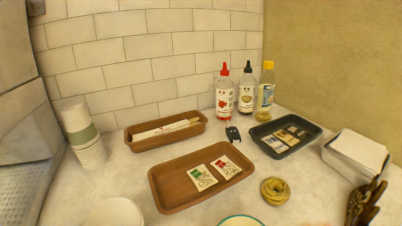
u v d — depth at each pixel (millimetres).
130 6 377
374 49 252
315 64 422
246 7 531
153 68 464
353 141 272
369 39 258
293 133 404
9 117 170
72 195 231
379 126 260
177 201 244
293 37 476
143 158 355
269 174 291
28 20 259
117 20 375
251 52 607
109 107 440
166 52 465
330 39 358
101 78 404
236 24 537
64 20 310
